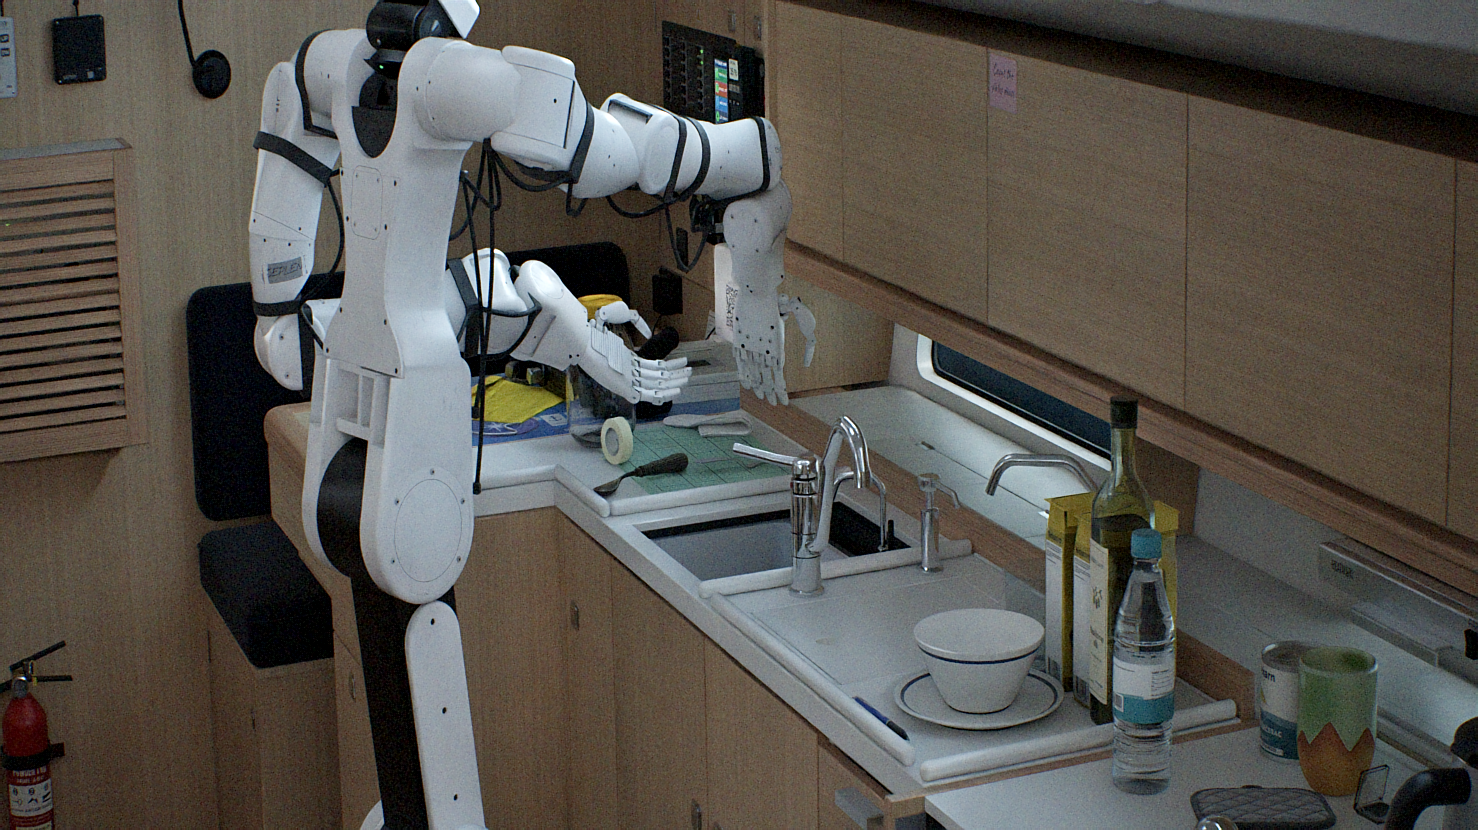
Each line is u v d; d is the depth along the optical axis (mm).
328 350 3447
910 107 3782
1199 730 2860
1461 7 2179
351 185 3392
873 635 3188
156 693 4937
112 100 4735
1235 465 3040
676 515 3694
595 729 3796
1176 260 3121
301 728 4546
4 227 4558
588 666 3803
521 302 3671
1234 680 2887
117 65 4729
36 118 4686
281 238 3515
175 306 4839
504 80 3186
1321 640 3096
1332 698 2632
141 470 4861
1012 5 3454
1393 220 2700
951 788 2725
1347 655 2699
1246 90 3112
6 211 4554
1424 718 2843
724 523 3714
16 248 4564
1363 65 2622
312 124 3490
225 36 4798
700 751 3380
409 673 3426
